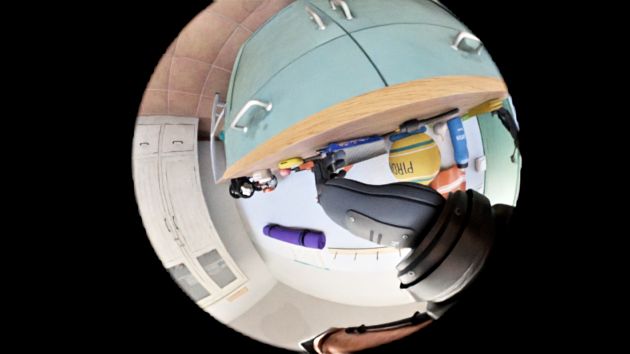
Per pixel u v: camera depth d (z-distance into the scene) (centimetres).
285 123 15.1
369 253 50.3
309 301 74.1
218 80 45.2
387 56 8.7
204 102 53.5
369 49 9.3
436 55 5.4
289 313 46.0
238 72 25.9
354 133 16.1
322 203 7.8
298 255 76.9
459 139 20.9
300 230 71.4
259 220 95.2
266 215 87.4
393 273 44.1
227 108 26.6
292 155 20.9
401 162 25.7
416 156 22.1
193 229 37.5
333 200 6.6
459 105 8.2
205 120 74.3
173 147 35.3
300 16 13.0
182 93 26.3
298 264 80.1
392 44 7.9
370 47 9.2
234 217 115.2
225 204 109.7
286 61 14.8
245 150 20.5
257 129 18.1
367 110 9.3
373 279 50.2
